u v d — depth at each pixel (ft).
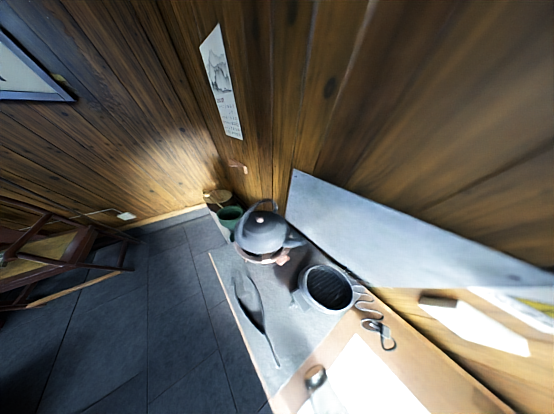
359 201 0.930
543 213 0.461
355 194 0.927
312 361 1.026
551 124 0.378
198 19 1.333
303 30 0.712
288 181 1.682
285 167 1.561
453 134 0.517
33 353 2.394
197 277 3.530
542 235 0.486
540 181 0.435
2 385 2.115
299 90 0.912
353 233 1.155
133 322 2.766
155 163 3.251
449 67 0.450
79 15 1.639
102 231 3.460
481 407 0.877
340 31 0.606
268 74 1.035
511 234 0.540
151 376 2.211
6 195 2.397
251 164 2.339
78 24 1.675
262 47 0.950
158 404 2.004
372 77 0.603
